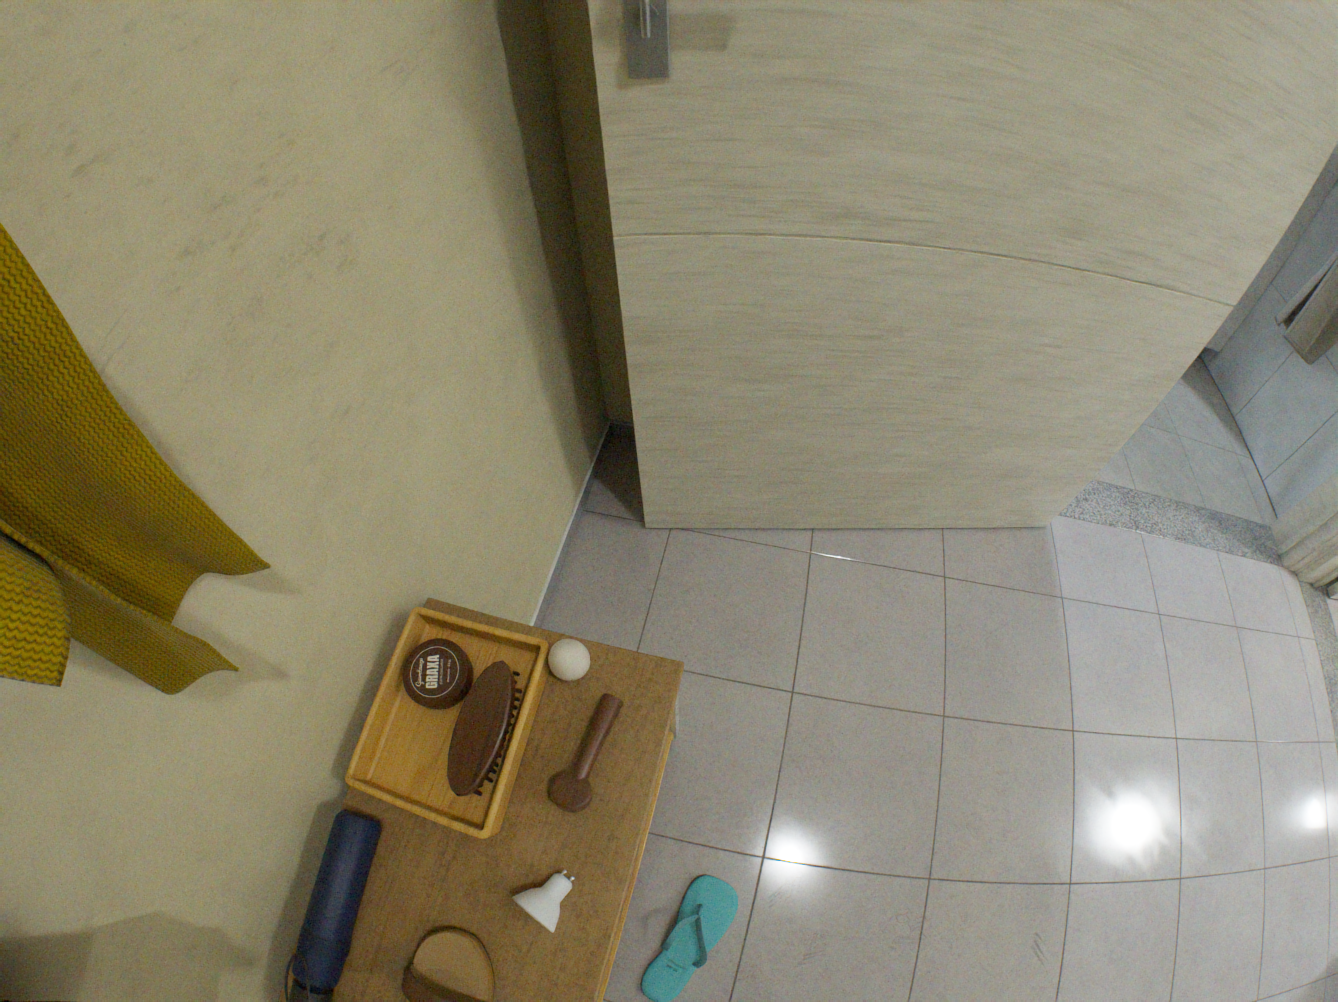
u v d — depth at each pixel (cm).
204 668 26.4
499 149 57.4
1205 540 105.7
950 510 106.9
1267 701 79.1
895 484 99.8
